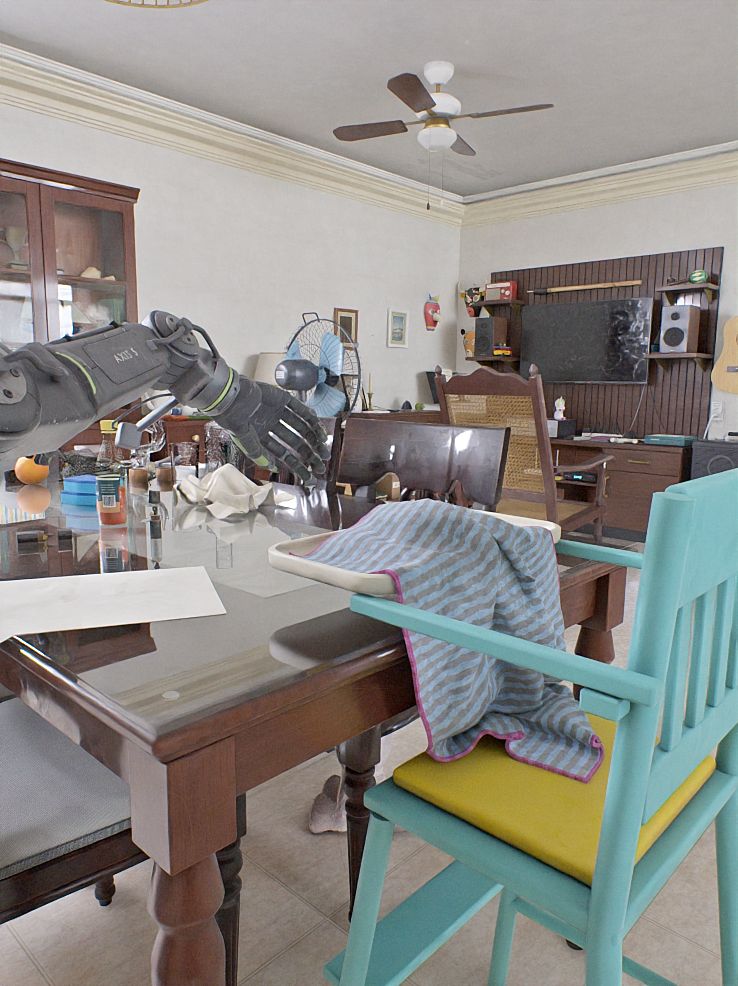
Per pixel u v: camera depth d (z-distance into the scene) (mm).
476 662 784
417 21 2866
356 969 804
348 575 729
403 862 1500
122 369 614
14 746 1000
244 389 780
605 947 594
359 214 4874
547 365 5156
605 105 3709
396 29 2933
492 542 814
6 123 3207
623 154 4499
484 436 1500
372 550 800
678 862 693
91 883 891
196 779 579
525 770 793
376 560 773
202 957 612
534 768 797
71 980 1197
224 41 3053
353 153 4538
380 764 1544
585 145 4336
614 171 4761
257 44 3077
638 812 569
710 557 598
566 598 1077
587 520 3174
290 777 1816
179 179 3861
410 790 779
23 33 3002
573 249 5067
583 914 611
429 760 811
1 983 1190
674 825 733
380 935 929
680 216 4549
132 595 855
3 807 881
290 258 4481
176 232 3884
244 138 3952
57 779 935
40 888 852
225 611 798
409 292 5345
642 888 641
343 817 1499
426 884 1025
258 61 3241
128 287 3394
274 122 4007
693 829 728
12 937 1288
